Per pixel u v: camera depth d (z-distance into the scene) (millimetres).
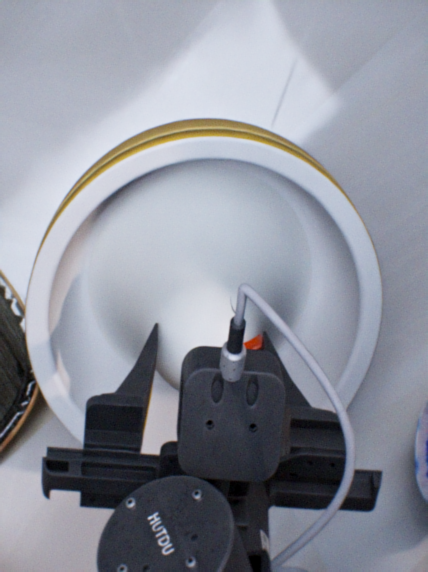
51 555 1025
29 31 1045
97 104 1046
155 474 806
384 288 1056
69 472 796
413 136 1065
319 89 1061
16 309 986
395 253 1059
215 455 726
